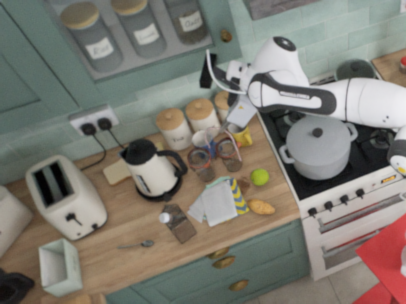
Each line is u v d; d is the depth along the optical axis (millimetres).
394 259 1610
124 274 1613
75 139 1796
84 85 1252
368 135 1914
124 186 1809
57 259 1616
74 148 1830
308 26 1827
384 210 2081
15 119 1248
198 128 1850
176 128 1788
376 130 1927
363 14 1895
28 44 1102
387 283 1564
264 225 1697
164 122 1791
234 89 1317
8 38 1072
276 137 1925
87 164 1872
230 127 1853
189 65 1343
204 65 1251
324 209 1842
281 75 1159
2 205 1601
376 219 2125
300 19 1784
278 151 1886
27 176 1619
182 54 1308
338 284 2507
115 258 1646
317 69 2040
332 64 2053
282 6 1123
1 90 1175
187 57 1318
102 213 1693
